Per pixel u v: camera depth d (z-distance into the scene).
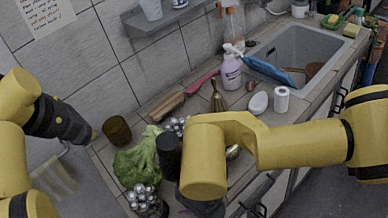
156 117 0.765
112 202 1.001
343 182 1.310
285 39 1.096
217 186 0.302
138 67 0.792
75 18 0.584
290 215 1.259
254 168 0.636
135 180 0.537
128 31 0.688
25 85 0.326
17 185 0.223
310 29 1.036
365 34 0.932
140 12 0.701
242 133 0.362
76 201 0.862
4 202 0.167
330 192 1.290
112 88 0.761
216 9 0.898
